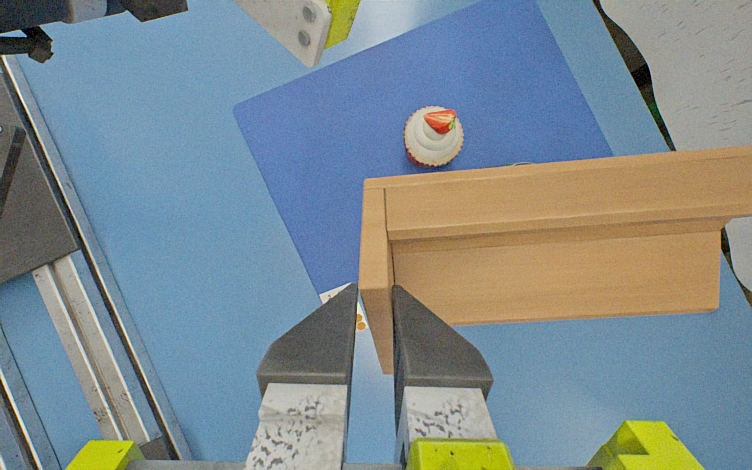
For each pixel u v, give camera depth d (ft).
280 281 1.106
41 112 1.097
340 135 1.137
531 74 1.194
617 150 1.209
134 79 1.123
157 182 1.104
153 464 0.252
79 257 0.980
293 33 0.415
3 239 0.921
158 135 1.115
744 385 1.178
